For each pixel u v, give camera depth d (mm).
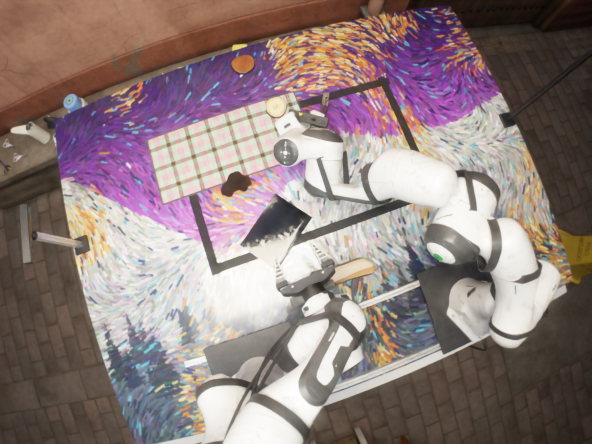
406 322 1133
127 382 1083
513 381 1896
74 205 1172
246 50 1275
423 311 1139
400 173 696
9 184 1723
